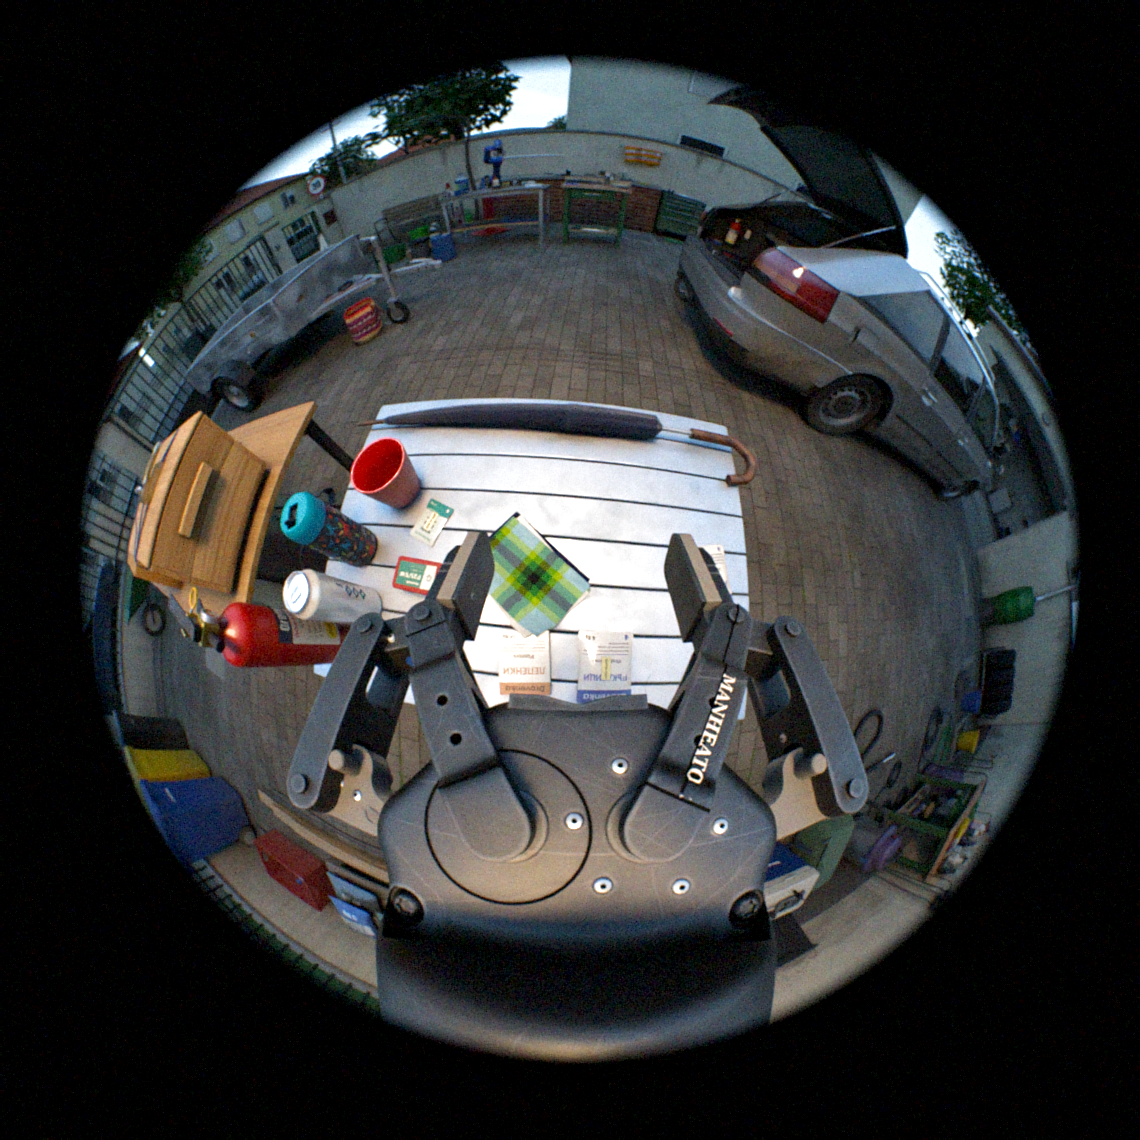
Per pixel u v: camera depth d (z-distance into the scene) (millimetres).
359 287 1117
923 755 901
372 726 57
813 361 1001
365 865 646
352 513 452
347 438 1275
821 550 1277
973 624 1285
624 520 478
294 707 894
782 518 1302
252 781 675
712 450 530
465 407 473
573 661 417
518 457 496
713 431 544
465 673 62
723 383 1528
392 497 404
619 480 496
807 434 1497
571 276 1819
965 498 1868
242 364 925
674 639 434
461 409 474
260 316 682
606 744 50
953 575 1394
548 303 1657
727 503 501
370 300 1314
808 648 63
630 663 412
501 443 502
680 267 1454
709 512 500
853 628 1177
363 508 455
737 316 1009
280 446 418
